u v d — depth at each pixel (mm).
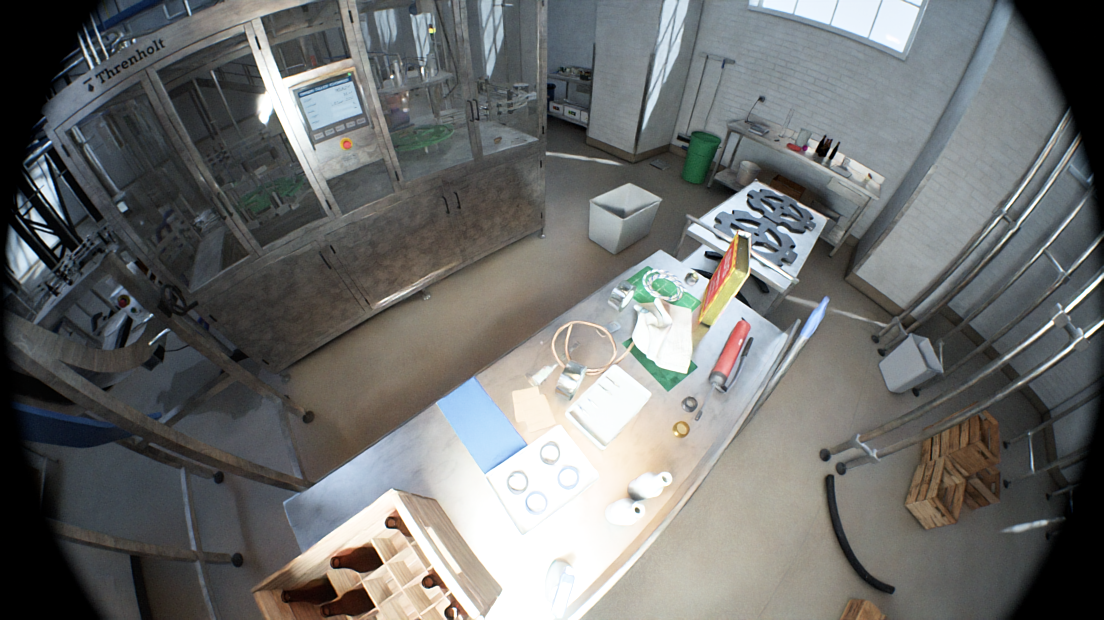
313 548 416
